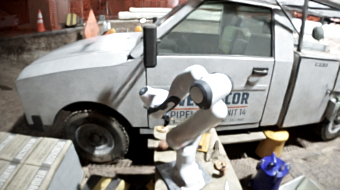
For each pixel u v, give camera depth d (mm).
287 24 1756
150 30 1228
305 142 2572
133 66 1641
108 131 1898
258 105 1990
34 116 1689
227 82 754
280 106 2045
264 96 1952
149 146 1923
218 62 1725
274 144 2117
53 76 1562
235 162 2245
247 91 1895
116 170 2025
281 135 2141
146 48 1275
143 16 8423
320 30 3549
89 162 2040
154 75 1697
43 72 1547
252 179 1852
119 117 1976
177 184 1009
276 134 2164
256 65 1788
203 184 1012
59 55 1778
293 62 1901
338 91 2073
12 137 1470
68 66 1582
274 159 1726
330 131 2468
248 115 2025
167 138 890
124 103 1775
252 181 1863
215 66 1738
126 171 2028
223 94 739
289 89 1988
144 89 1047
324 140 2582
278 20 1736
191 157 987
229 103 1924
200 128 813
